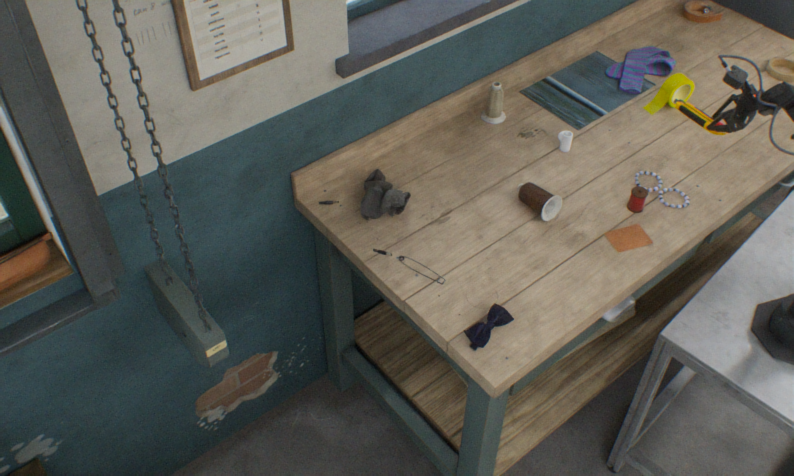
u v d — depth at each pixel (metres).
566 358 2.404
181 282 1.774
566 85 2.356
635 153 2.144
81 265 1.602
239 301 2.110
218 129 1.719
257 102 1.749
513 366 1.642
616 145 2.162
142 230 1.741
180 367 2.105
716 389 2.616
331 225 1.924
